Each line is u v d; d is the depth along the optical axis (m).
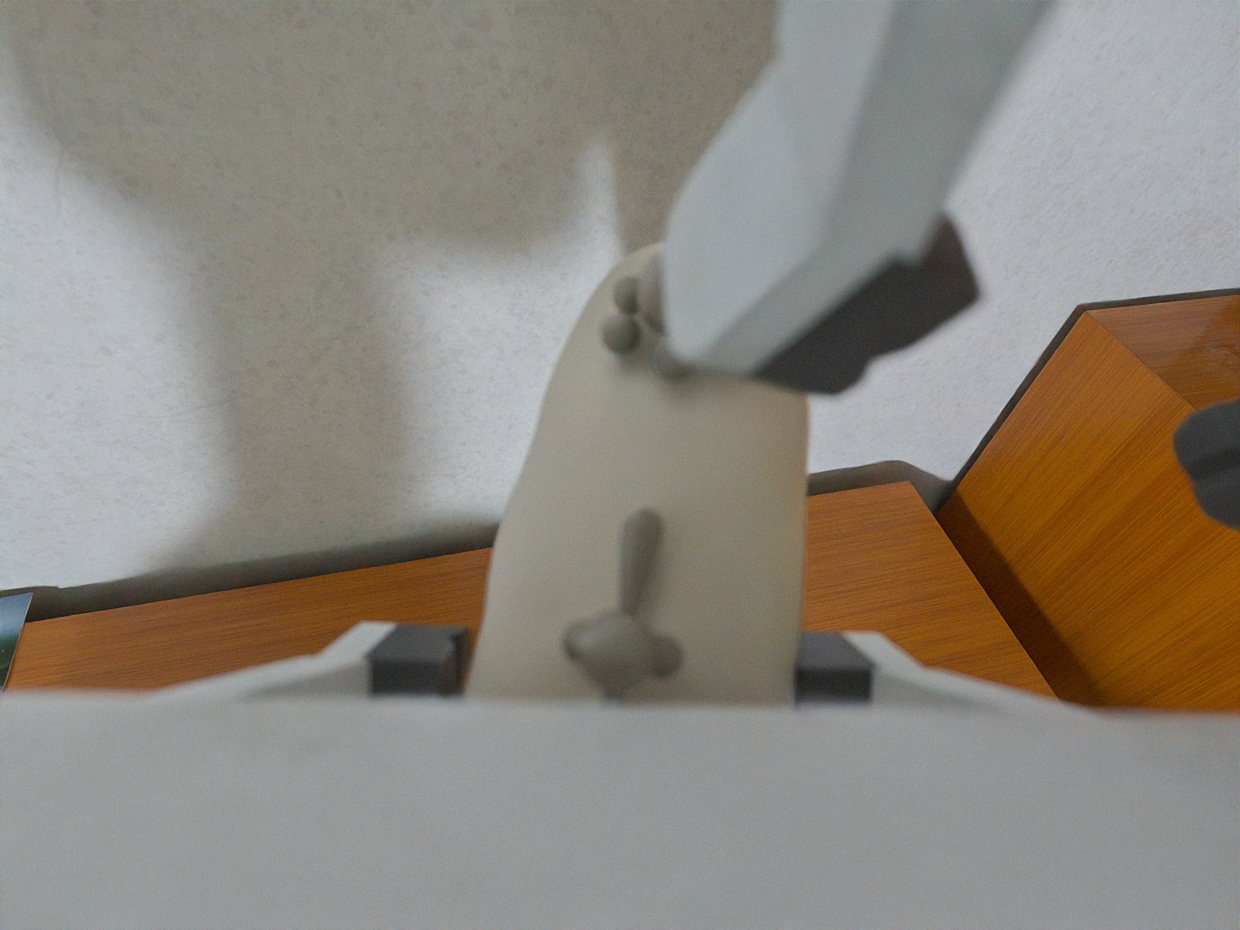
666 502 0.075
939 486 0.713
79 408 0.390
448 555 0.533
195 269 0.347
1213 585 0.466
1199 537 0.471
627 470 0.077
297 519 0.506
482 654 0.079
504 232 0.374
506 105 0.325
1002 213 0.453
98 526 0.462
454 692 0.084
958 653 0.511
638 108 0.341
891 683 0.075
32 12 0.258
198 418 0.416
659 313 0.079
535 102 0.327
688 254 0.055
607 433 0.080
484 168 0.345
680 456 0.078
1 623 0.467
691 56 0.329
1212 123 0.440
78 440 0.406
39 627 0.469
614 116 0.341
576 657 0.067
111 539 0.474
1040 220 0.466
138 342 0.369
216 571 0.527
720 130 0.361
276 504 0.489
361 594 0.505
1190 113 0.429
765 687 0.074
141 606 0.485
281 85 0.296
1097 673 0.565
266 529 0.506
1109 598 0.545
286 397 0.420
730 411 0.081
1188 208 0.493
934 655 0.509
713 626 0.072
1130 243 0.505
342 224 0.348
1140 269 0.531
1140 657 0.526
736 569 0.074
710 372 0.084
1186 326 0.528
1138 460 0.506
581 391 0.086
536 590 0.075
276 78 0.293
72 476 0.425
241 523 0.494
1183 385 0.478
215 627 0.479
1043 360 0.590
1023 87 0.386
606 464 0.079
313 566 0.553
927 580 0.553
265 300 0.369
